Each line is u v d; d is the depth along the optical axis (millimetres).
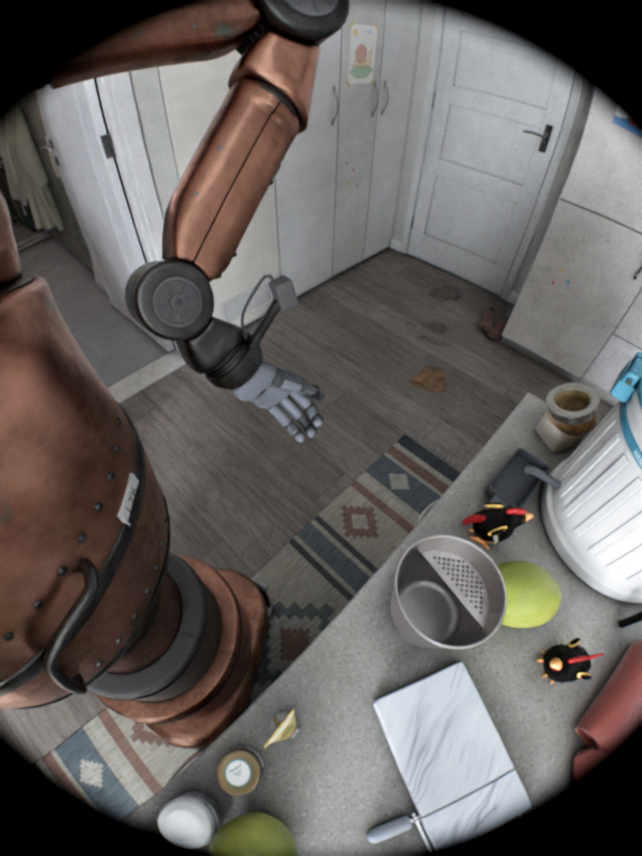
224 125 294
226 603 912
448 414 1941
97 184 1563
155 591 426
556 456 688
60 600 264
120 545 323
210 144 296
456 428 1885
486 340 2311
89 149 1421
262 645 1077
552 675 432
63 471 256
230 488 1670
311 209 2188
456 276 2765
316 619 1341
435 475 1713
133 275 329
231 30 261
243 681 1001
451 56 1877
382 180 2476
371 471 1724
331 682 470
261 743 426
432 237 2722
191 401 1983
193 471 1722
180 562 800
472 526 605
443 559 501
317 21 275
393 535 1538
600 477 476
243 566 1461
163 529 440
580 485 521
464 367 2158
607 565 495
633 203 1367
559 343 1980
